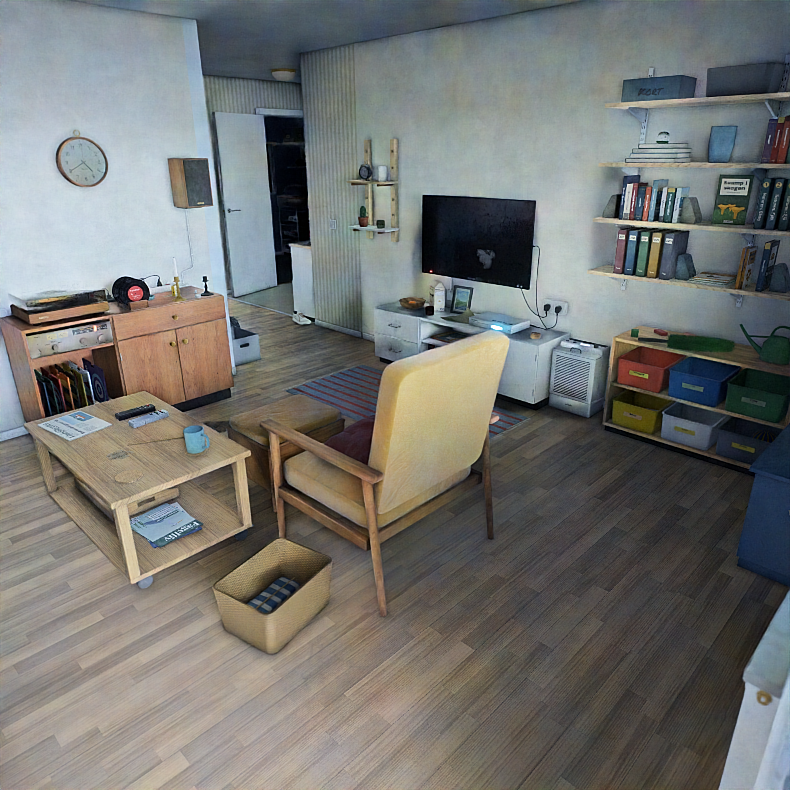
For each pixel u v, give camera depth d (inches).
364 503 88.51
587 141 144.69
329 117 203.64
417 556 101.97
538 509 115.01
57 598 93.09
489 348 87.22
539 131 152.53
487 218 163.32
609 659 81.01
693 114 127.45
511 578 96.52
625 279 146.73
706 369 137.72
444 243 175.98
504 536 107.05
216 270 173.63
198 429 100.19
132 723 72.53
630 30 131.62
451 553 102.66
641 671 79.10
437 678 78.34
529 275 159.09
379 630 86.28
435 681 77.89
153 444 102.38
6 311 138.50
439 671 79.39
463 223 169.33
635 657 81.29
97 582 96.49
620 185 142.02
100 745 69.87
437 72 169.01
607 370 154.53
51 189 139.07
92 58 138.32
